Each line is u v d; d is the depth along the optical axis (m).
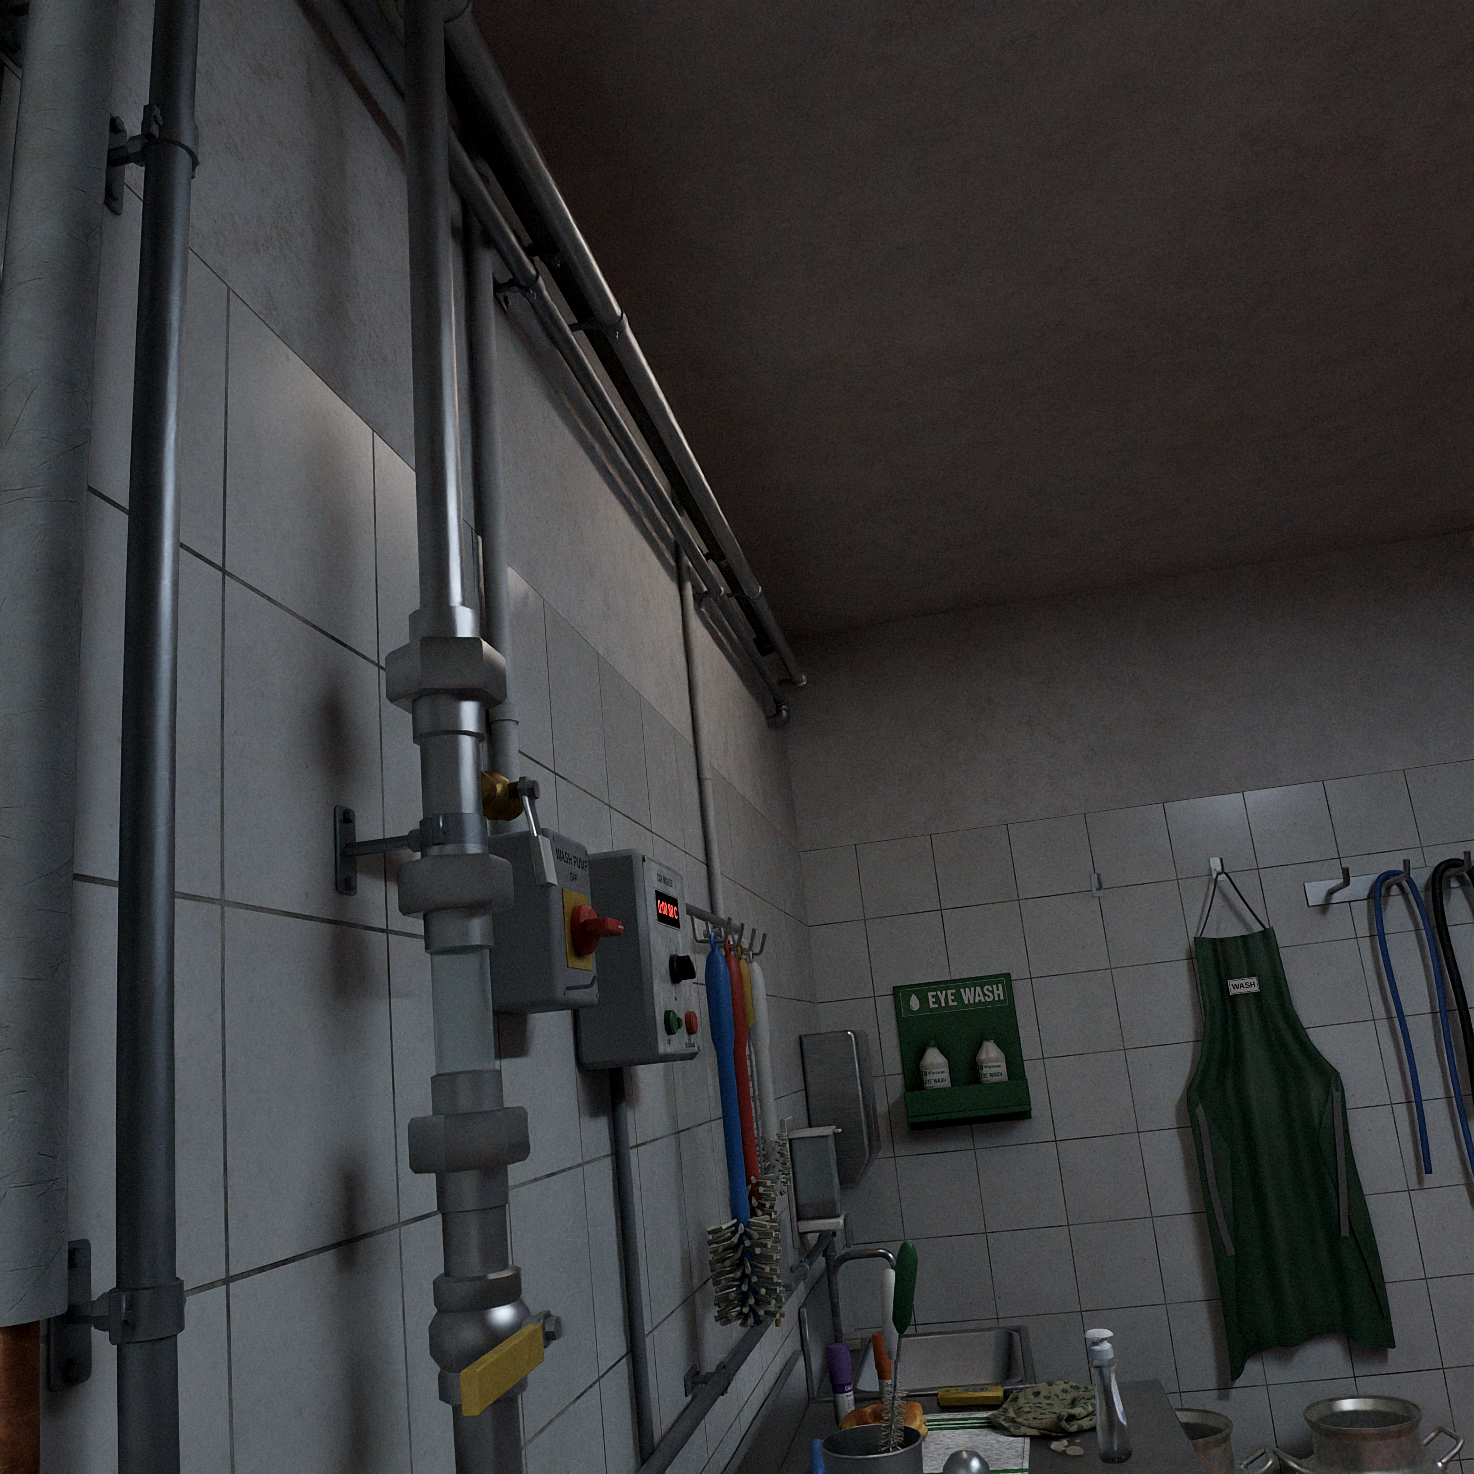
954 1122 3.019
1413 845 2.973
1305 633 3.139
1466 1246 2.751
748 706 2.735
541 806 1.238
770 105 1.466
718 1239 1.487
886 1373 2.013
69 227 0.532
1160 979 3.015
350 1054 0.787
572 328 1.532
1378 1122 2.847
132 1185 0.506
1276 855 3.029
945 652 3.308
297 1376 0.671
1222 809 3.079
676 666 2.012
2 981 0.444
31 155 0.534
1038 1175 2.965
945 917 3.149
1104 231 1.771
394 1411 0.768
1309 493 2.785
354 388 0.940
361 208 1.000
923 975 3.126
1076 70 1.456
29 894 0.456
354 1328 0.738
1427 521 3.027
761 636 2.852
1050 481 2.589
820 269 1.796
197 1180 0.614
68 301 0.524
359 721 0.870
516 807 0.901
